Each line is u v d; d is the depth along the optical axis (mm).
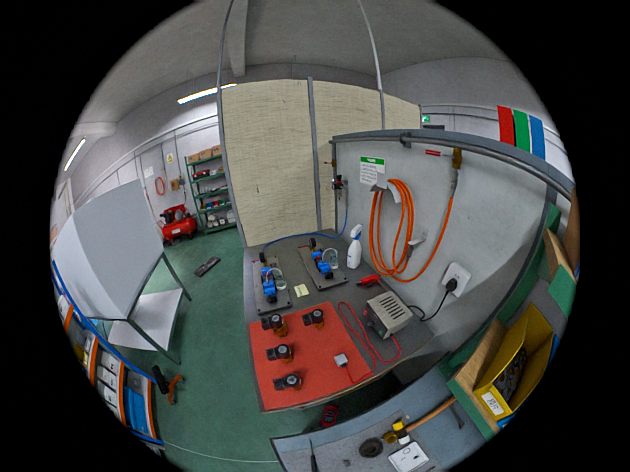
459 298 402
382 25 746
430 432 144
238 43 990
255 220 1147
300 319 635
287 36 1245
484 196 275
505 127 142
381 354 466
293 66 2373
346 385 384
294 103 845
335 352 498
